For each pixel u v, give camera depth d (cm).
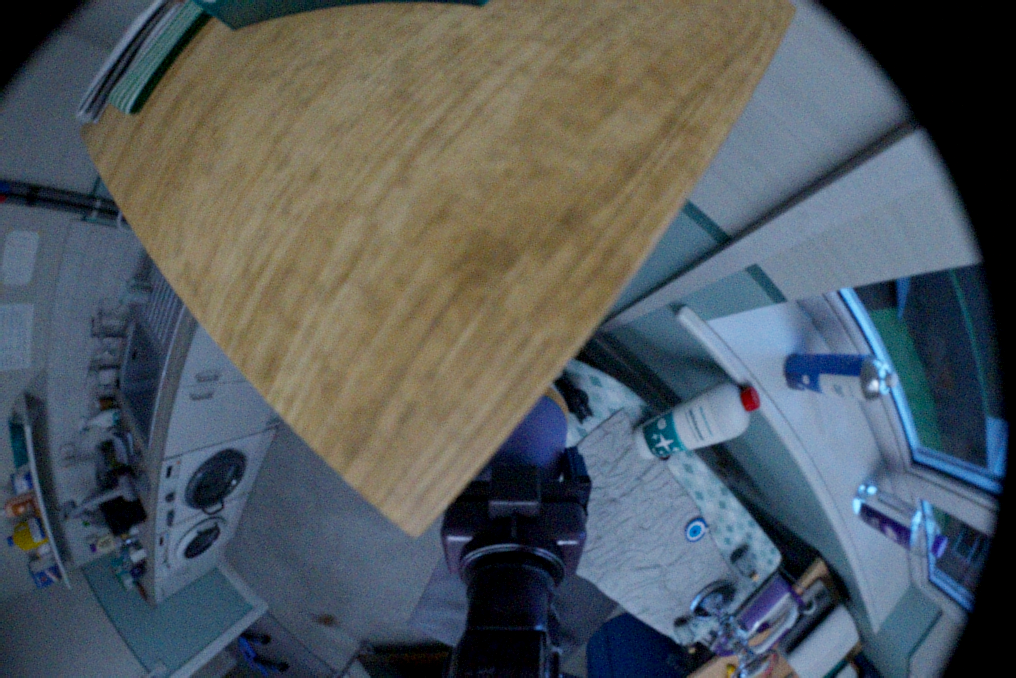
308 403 7.0
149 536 120.2
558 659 12.5
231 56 6.2
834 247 9.4
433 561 175.9
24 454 61.9
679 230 24.2
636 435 53.2
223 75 6.4
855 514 28.4
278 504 201.7
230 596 212.3
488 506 19.3
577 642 74.7
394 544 180.8
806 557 69.6
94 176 47.2
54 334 66.0
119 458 106.1
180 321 85.8
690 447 43.3
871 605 25.1
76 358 82.3
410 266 5.9
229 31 6.0
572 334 5.3
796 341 30.6
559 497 21.0
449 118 5.1
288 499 198.1
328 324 6.5
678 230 24.3
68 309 67.9
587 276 5.1
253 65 6.0
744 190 13.3
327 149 5.9
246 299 7.1
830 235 9.1
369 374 6.4
